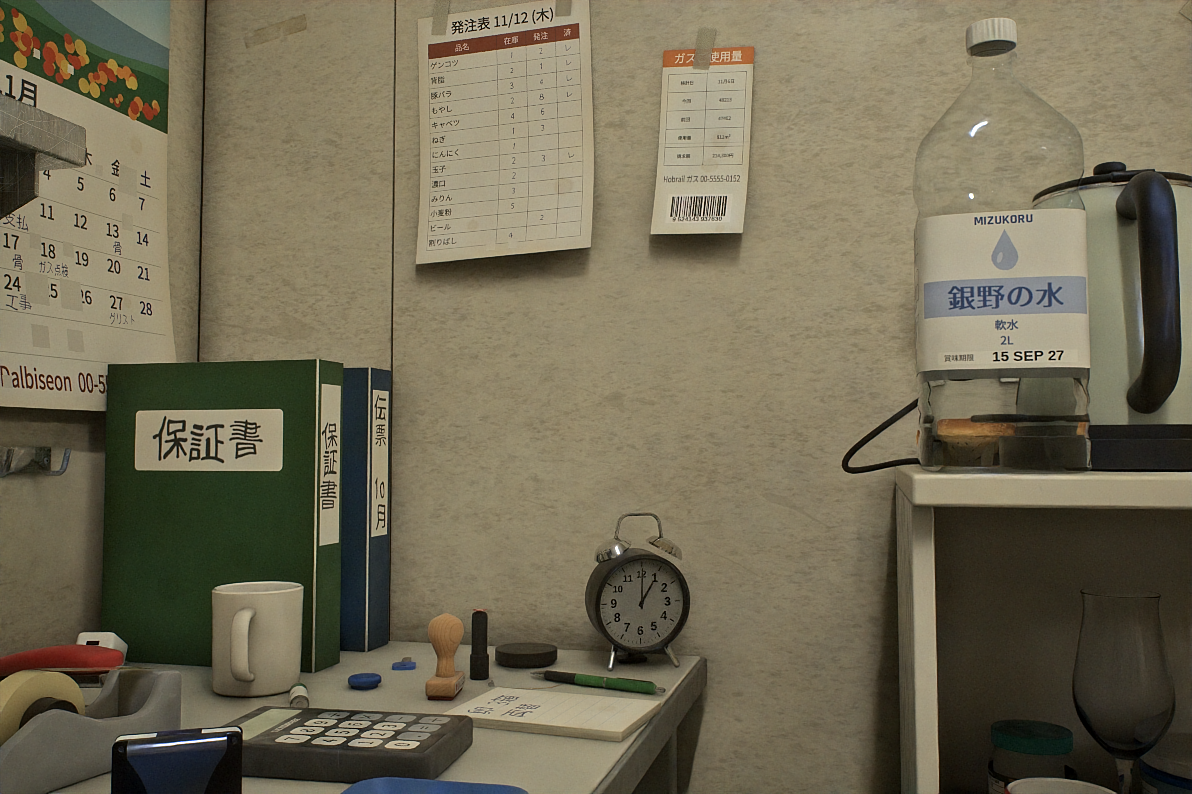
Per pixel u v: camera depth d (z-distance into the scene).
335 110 1.263
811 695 1.085
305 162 1.270
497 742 0.773
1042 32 1.063
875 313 1.090
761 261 1.123
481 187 1.200
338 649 1.058
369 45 1.256
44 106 1.053
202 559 1.050
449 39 1.228
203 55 1.312
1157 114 1.032
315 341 1.253
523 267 1.191
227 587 0.967
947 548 1.038
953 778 1.025
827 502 1.092
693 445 1.131
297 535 1.025
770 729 1.094
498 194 1.193
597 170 1.175
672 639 1.039
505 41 1.210
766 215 1.124
